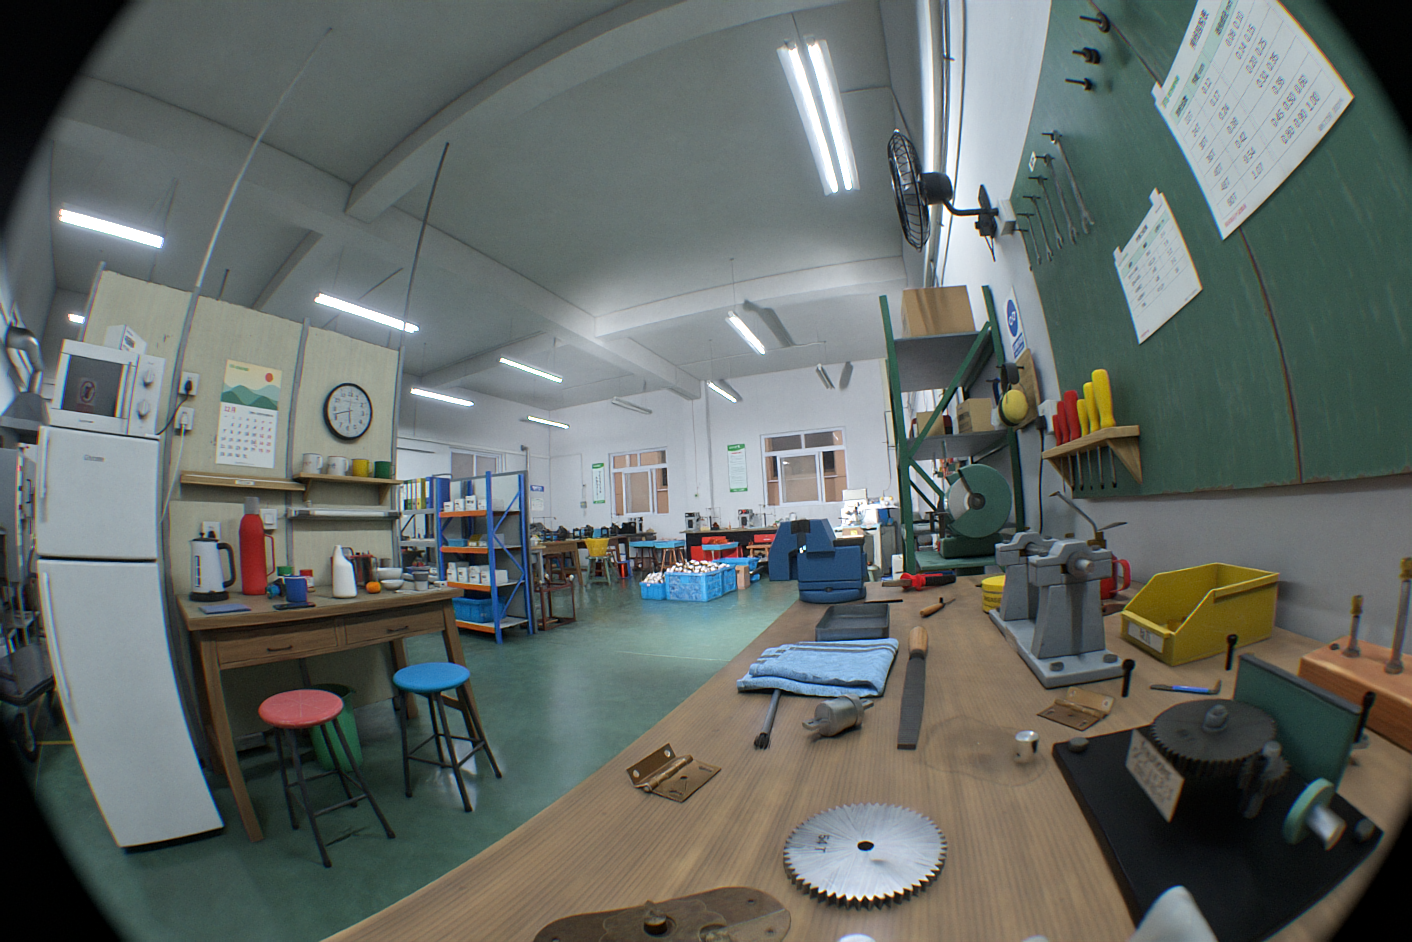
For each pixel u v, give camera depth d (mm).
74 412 338
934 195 1337
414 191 2943
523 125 2564
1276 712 102
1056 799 184
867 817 208
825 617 689
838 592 880
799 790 258
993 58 761
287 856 618
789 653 534
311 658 1458
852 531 4494
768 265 5069
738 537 8003
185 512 971
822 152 2283
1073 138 544
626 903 155
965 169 1418
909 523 1593
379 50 1475
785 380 9187
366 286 4183
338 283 3932
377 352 1965
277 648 965
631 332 6090
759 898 158
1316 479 186
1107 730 235
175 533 915
